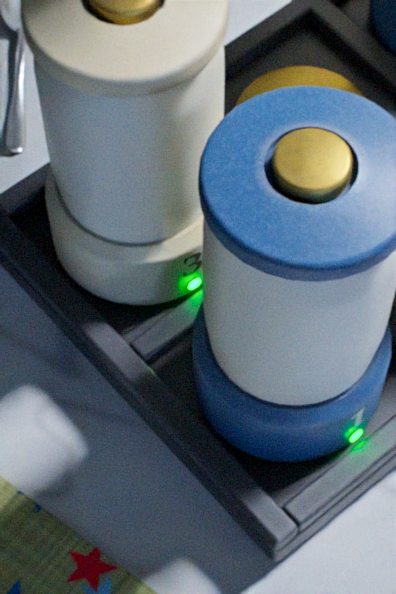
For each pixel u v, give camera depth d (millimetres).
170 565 595
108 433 625
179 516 605
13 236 638
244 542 600
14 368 641
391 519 605
